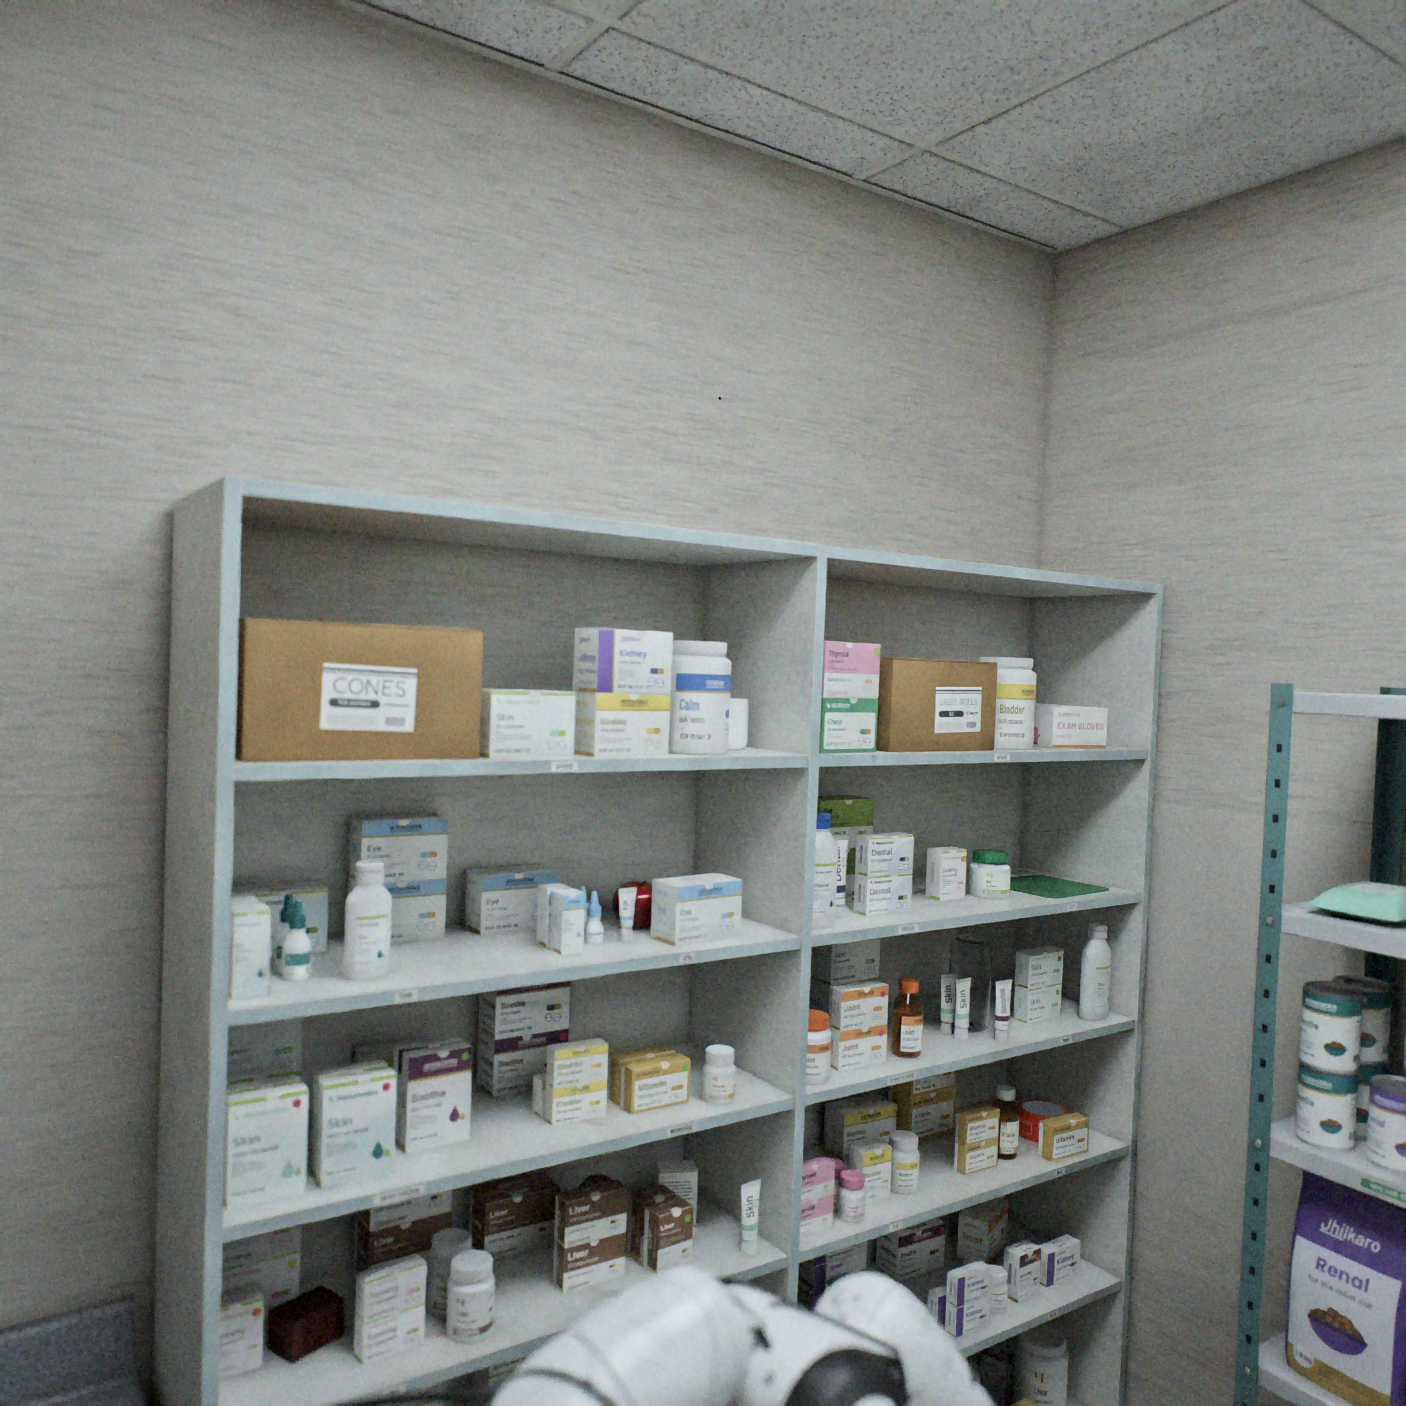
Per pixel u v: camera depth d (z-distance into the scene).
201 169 1.492
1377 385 1.871
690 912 1.639
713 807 1.907
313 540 1.576
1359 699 1.546
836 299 2.093
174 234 1.478
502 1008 1.675
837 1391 0.783
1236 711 2.064
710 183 1.930
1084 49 1.615
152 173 1.461
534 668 1.770
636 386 1.868
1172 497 2.175
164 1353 1.444
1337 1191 1.627
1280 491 2.003
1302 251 1.977
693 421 1.932
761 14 1.557
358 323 1.614
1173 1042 2.157
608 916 1.802
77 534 1.432
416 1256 1.485
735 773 1.857
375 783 1.640
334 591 1.595
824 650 1.739
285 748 1.301
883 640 2.172
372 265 1.621
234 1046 1.463
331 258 1.589
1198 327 2.136
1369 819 1.872
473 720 1.424
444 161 1.673
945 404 2.258
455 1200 1.737
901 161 2.000
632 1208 1.710
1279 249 2.010
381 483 1.642
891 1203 1.910
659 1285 0.813
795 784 1.730
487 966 1.484
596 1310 0.806
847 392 2.117
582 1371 0.751
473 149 1.696
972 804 2.327
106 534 1.450
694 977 1.946
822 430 2.088
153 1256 1.519
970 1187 1.980
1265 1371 1.639
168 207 1.473
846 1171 1.865
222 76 1.501
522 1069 1.697
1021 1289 2.103
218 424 1.518
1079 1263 2.211
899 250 2.173
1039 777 2.376
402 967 1.464
